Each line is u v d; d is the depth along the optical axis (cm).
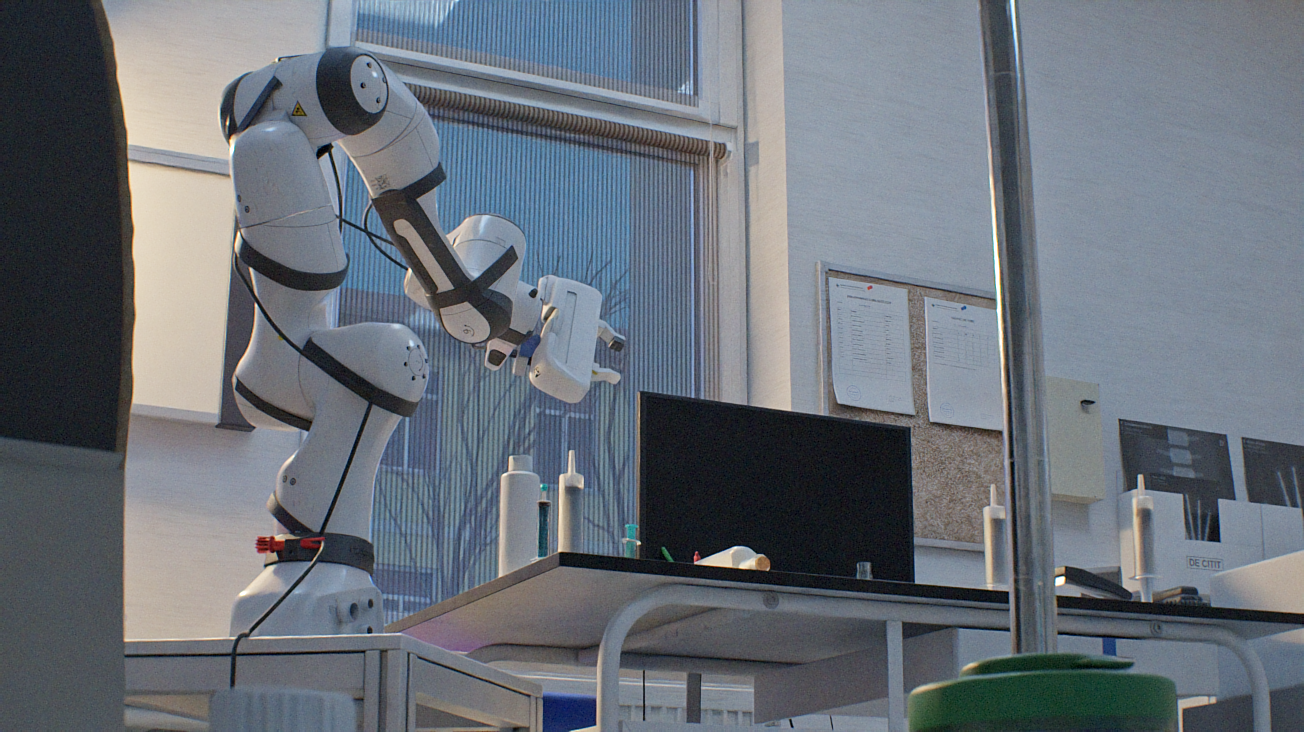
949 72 459.0
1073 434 439.4
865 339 425.7
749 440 303.4
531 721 219.9
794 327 419.8
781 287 424.8
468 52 422.8
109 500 66.6
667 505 294.1
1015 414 88.8
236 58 377.8
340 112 215.3
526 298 257.9
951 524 423.5
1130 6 494.1
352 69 215.3
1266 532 457.7
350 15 410.5
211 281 360.5
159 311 354.4
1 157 101.9
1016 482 88.0
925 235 442.5
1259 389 479.1
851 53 447.0
